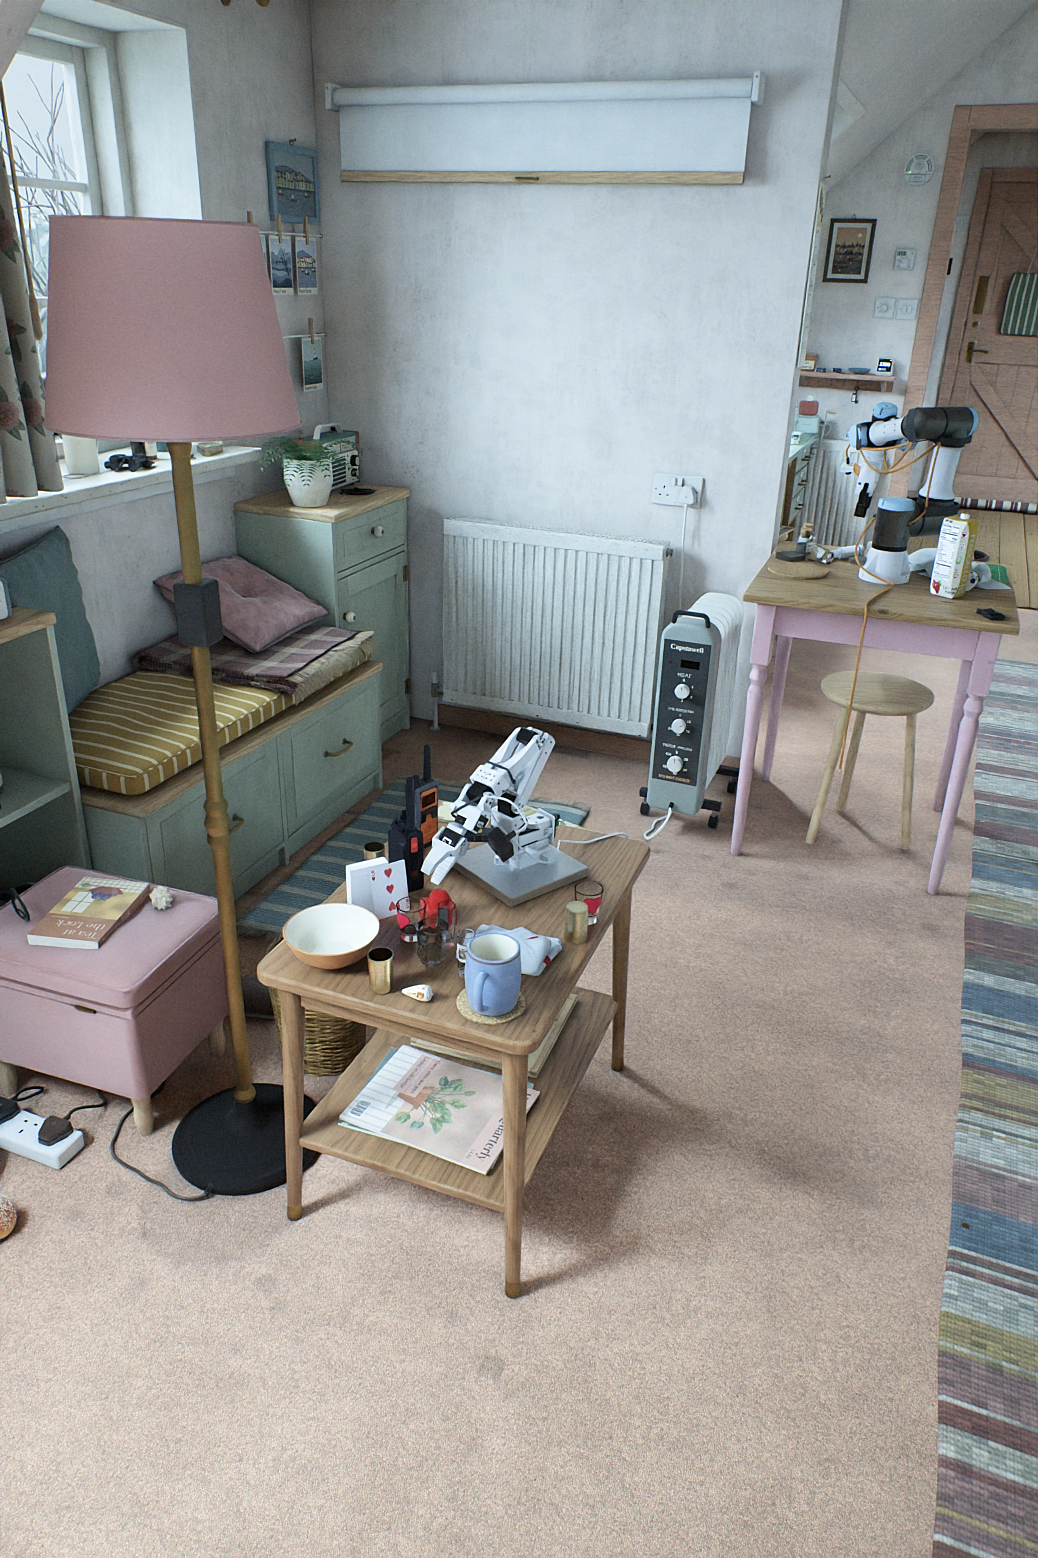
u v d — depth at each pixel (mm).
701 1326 1694
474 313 3269
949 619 2568
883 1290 1765
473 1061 1969
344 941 1690
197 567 1554
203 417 1339
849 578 2874
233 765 2616
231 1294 1721
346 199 3282
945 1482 1483
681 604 3378
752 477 3150
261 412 1389
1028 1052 2313
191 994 2028
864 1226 1882
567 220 3069
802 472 5203
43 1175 1931
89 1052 1931
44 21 2558
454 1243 1823
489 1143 1773
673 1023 2372
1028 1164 2020
